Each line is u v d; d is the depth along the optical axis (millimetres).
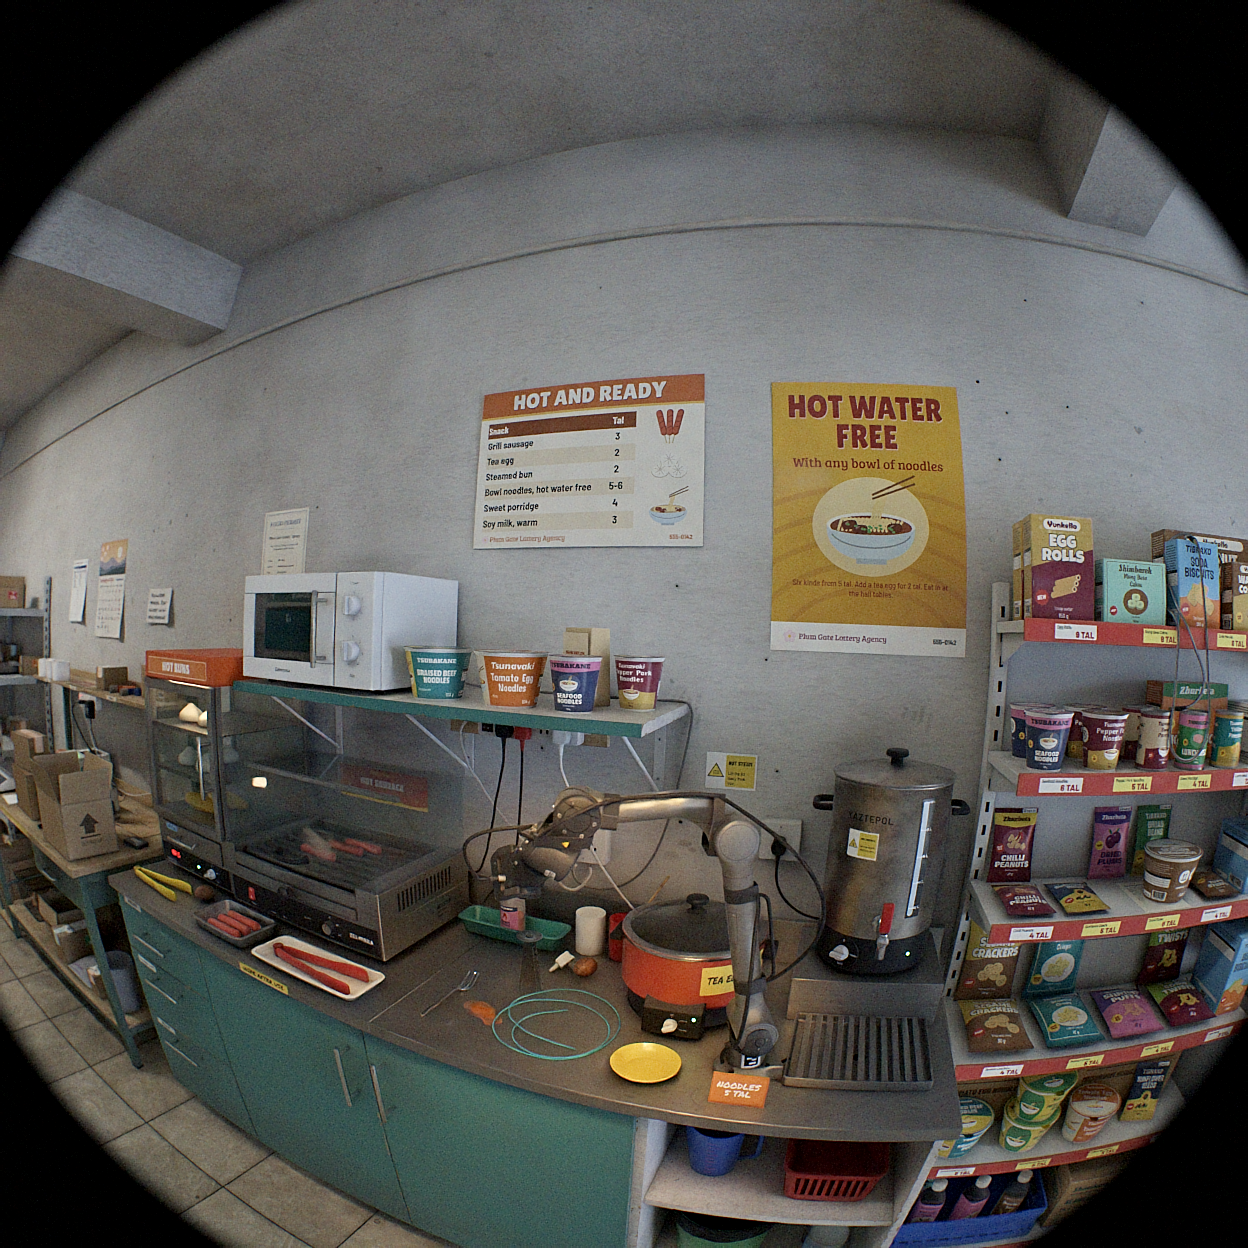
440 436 1635
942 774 1089
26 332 1845
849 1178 821
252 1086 1194
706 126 1381
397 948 1276
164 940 1266
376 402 1707
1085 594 956
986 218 1179
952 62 903
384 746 1699
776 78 1133
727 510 1410
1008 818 1171
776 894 1381
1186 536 887
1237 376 963
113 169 1078
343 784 1367
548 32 996
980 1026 991
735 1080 855
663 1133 1005
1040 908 958
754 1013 911
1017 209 1146
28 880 2032
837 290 1315
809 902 1358
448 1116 984
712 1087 859
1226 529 1016
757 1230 905
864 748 1324
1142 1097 832
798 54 1023
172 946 1253
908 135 1220
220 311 1920
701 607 1431
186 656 1428
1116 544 1130
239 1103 1231
